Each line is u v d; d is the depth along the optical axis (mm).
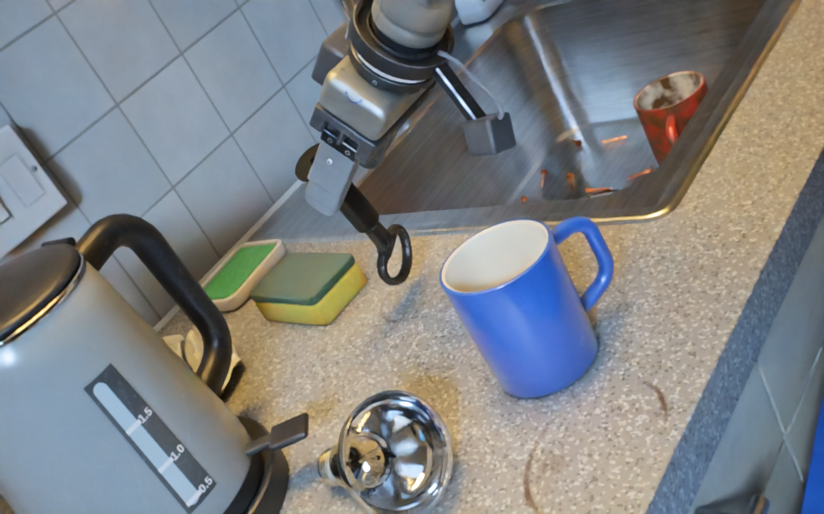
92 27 993
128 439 634
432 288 856
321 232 1041
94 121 992
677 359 645
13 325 595
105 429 627
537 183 1299
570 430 637
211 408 695
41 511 640
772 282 693
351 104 655
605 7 1249
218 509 674
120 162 1012
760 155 792
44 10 957
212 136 1097
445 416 706
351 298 901
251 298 1000
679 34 1217
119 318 648
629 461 593
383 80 652
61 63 968
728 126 849
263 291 923
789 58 895
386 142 766
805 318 840
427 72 647
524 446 644
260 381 861
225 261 1064
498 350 657
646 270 737
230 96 1116
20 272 643
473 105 653
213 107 1099
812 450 767
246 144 1132
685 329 665
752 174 776
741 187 768
